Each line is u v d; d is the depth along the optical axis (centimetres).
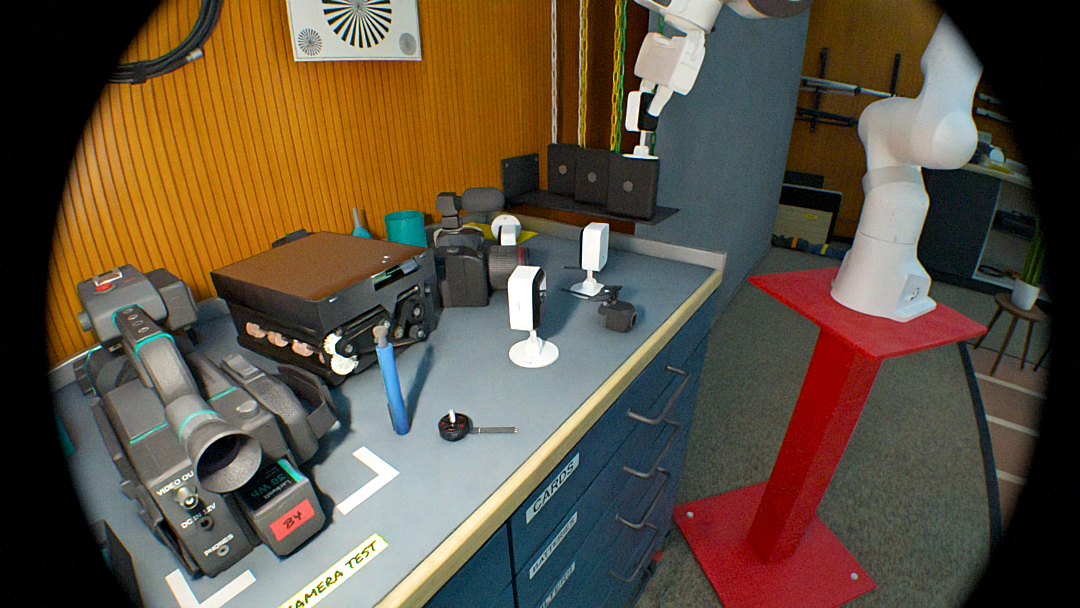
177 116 53.0
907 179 70.8
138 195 51.8
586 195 105.9
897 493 136.8
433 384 47.6
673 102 117.5
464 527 32.2
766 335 233.8
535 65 109.7
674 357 67.2
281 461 29.9
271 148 65.3
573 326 58.9
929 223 287.6
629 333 57.1
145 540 28.8
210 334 57.8
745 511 133.9
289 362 47.4
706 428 170.3
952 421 166.5
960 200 269.4
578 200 107.9
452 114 93.0
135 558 27.2
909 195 69.1
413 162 88.5
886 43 298.2
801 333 235.2
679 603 110.0
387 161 83.5
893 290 75.1
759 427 170.0
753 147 212.2
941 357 210.4
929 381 192.4
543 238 93.7
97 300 28.3
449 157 95.8
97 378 33.4
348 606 26.2
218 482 22.5
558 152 111.7
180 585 26.0
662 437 75.5
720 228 196.8
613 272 76.1
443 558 30.0
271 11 58.4
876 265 75.7
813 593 108.2
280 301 42.6
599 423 48.3
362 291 44.6
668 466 87.2
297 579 27.6
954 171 265.1
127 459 25.1
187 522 24.6
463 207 62.5
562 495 45.2
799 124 362.3
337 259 50.1
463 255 60.6
